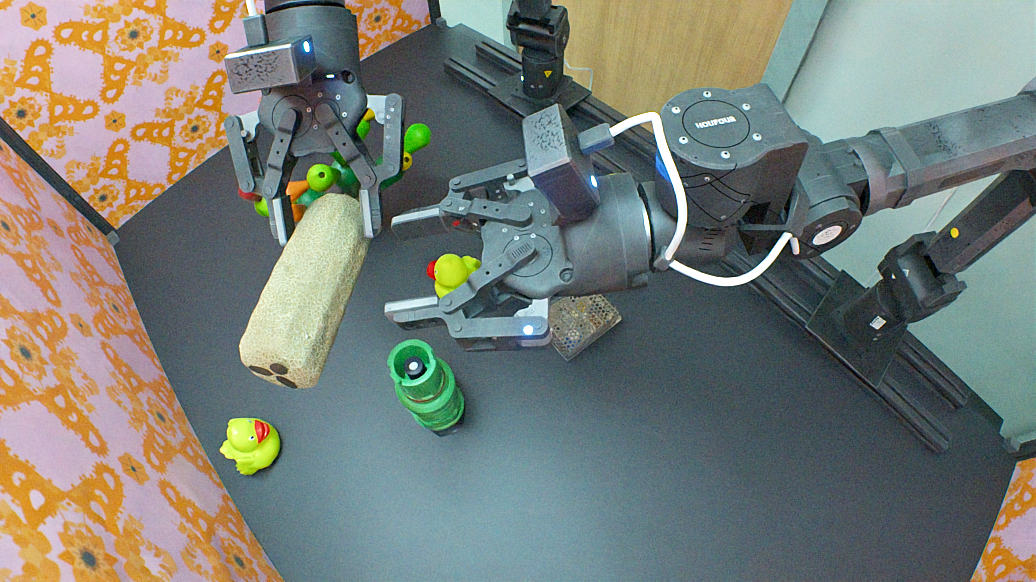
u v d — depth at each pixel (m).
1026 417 0.904
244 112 0.857
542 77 0.780
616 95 1.468
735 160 0.210
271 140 0.869
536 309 0.289
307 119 0.319
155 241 0.768
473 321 0.286
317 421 0.609
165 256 0.750
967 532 0.481
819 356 0.622
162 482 0.432
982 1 0.561
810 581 0.483
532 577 0.512
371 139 0.850
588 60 1.453
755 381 0.611
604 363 0.634
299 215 0.596
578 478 0.566
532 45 0.730
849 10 0.770
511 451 0.585
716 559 0.508
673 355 0.635
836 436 0.566
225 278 0.721
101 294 0.593
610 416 0.600
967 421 0.555
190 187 0.826
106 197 0.736
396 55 0.977
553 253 0.297
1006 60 0.584
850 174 0.255
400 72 0.945
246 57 0.226
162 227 0.783
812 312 0.622
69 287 0.504
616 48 1.329
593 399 0.612
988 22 0.574
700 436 0.581
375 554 0.528
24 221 0.472
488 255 0.307
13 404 0.284
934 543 0.482
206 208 0.796
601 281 0.287
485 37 0.999
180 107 0.747
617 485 0.559
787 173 0.228
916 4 0.657
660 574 0.505
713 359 0.629
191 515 0.438
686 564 0.509
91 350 0.468
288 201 0.352
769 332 0.644
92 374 0.438
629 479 0.562
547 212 0.312
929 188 0.257
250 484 0.569
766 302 0.659
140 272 0.737
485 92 0.881
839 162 0.260
